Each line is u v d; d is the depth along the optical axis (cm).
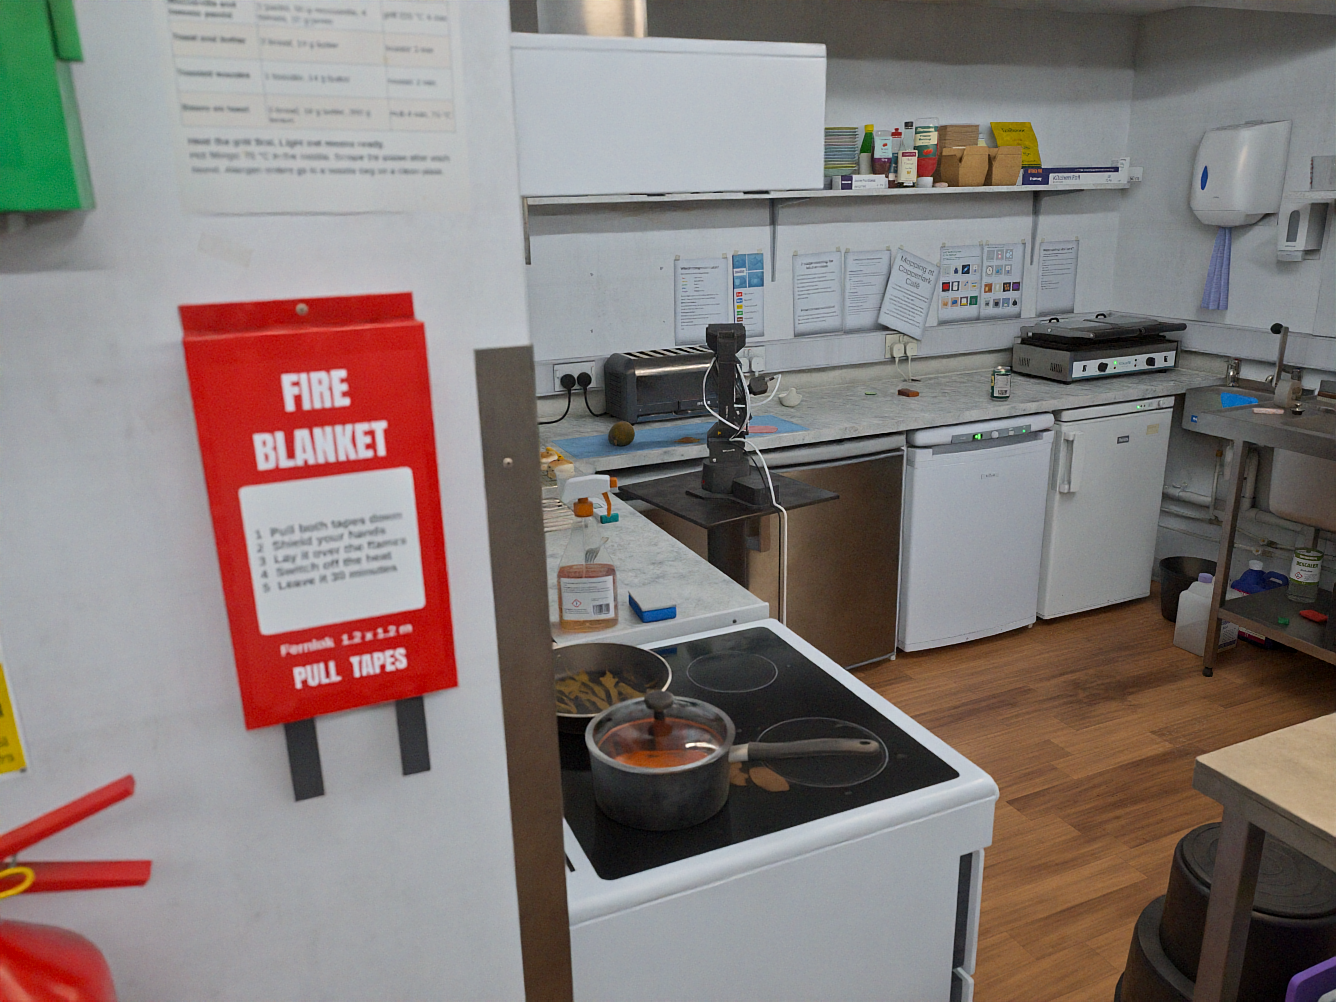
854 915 126.9
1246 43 359.0
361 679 82.2
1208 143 355.6
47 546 74.6
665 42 88.7
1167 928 192.2
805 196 328.7
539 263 327.7
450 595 83.6
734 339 252.2
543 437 311.6
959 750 302.5
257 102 72.4
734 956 120.5
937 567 350.3
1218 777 128.3
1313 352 347.4
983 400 354.0
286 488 75.9
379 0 73.8
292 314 76.8
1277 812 121.5
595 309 339.4
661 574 199.2
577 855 118.0
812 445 319.7
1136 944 196.5
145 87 69.6
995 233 396.9
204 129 71.5
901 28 357.5
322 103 74.1
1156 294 408.2
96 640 77.6
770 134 94.9
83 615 76.8
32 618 75.4
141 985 86.2
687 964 117.9
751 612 182.3
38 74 58.5
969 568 355.2
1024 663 356.6
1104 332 367.2
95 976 73.0
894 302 381.4
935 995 137.3
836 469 320.9
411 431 78.5
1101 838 260.2
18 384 71.1
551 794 97.5
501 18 77.6
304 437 75.5
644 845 119.8
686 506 259.3
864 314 382.0
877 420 327.5
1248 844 129.7
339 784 88.7
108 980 74.3
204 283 74.2
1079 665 354.1
